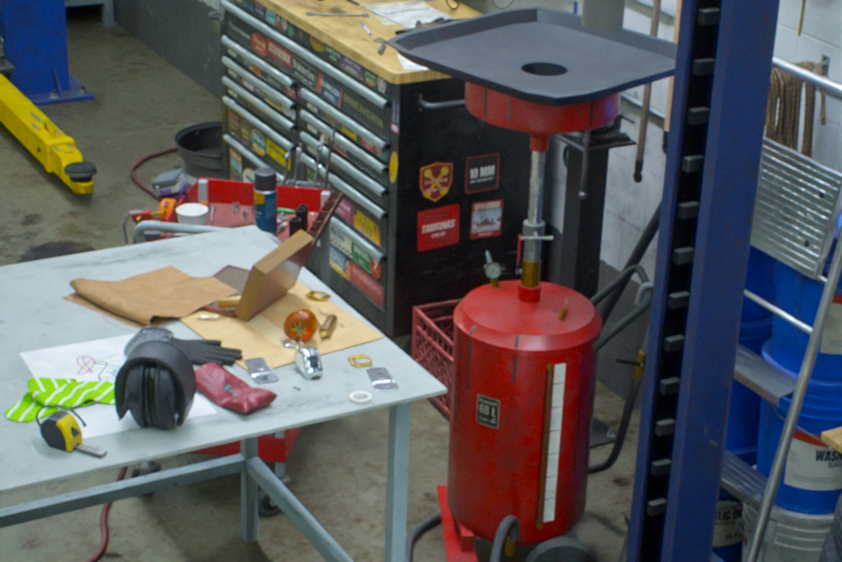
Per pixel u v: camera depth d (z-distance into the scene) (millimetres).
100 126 7859
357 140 5621
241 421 3517
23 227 6747
